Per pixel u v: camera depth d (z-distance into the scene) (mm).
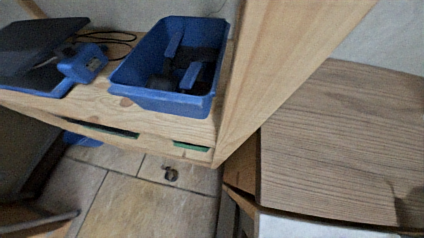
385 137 264
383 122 284
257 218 204
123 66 223
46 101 302
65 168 1051
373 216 190
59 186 975
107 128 572
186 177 1023
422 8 243
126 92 185
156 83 293
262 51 52
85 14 450
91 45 305
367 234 178
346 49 386
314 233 184
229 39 435
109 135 672
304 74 58
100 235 820
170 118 273
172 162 1085
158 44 316
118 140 657
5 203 732
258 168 249
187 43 374
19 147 817
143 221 870
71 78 297
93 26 494
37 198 921
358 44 363
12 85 295
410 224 179
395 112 299
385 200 201
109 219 871
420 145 251
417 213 186
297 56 51
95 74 327
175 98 178
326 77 364
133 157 1107
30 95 315
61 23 300
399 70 393
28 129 860
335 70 381
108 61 362
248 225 309
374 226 226
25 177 865
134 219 875
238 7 354
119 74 217
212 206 919
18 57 226
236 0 340
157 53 318
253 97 82
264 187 220
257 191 232
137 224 860
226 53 392
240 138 165
